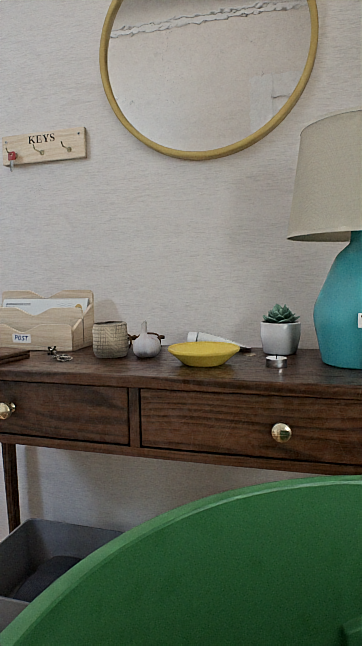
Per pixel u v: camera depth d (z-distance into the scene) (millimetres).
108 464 1161
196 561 419
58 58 1072
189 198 1025
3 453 1166
